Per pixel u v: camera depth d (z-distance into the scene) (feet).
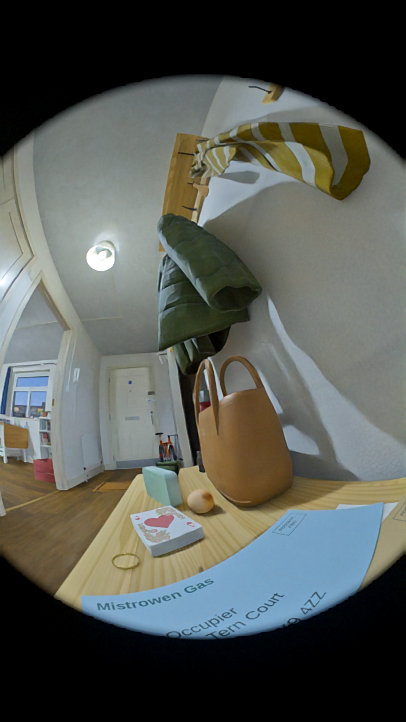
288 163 0.328
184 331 1.216
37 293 4.387
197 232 1.039
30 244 2.155
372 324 0.403
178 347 1.880
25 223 1.576
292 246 0.731
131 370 10.323
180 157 1.434
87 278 4.938
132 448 8.058
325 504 0.311
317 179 0.287
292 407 0.882
